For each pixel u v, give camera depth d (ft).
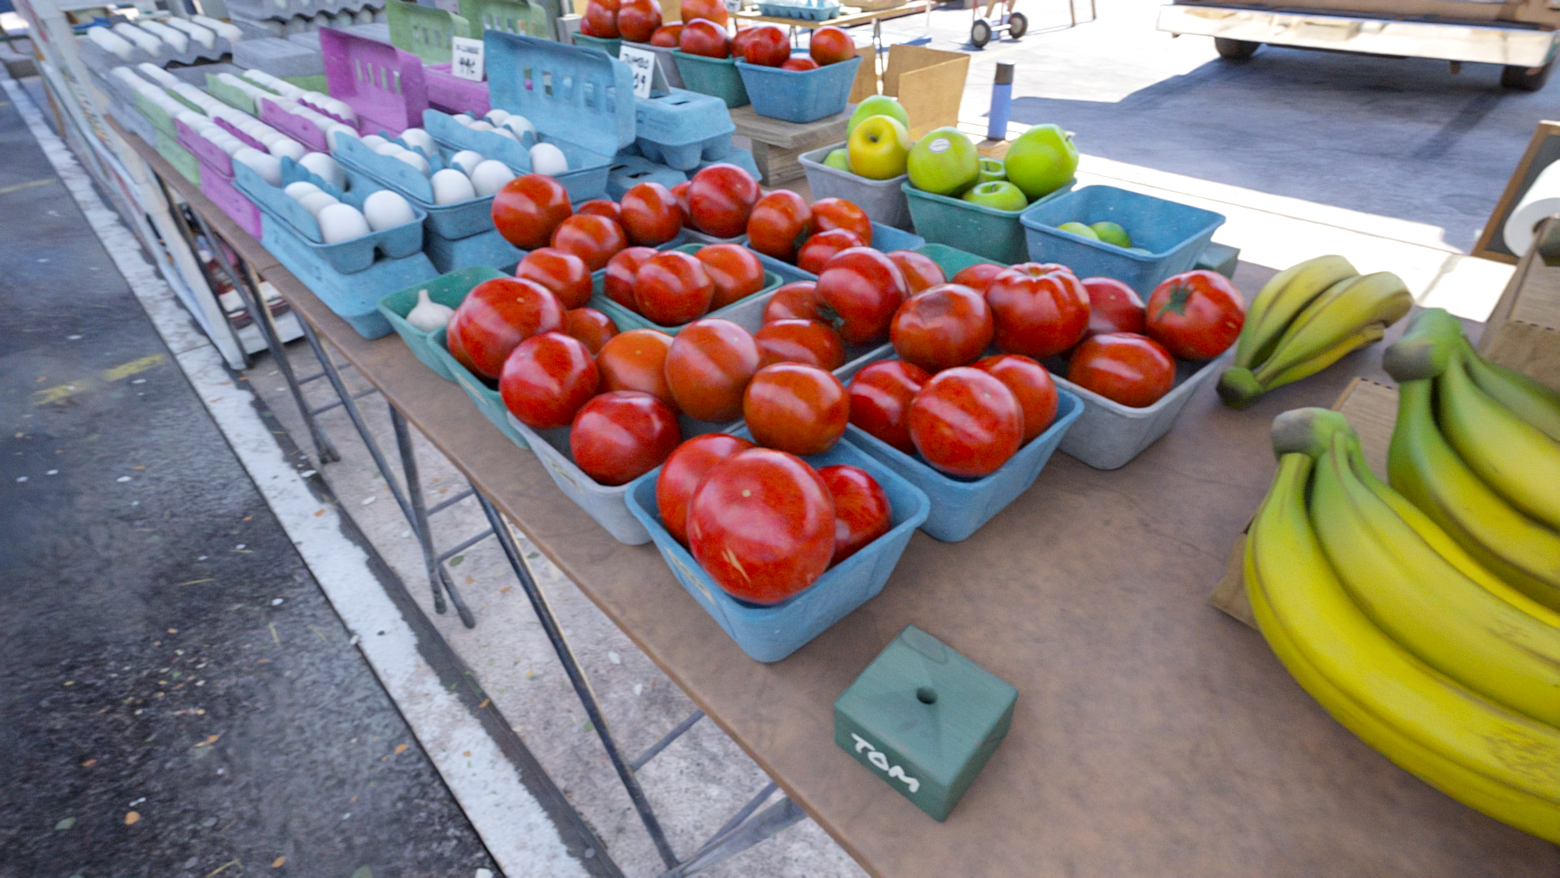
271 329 4.733
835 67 3.536
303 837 3.686
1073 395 1.778
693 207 2.556
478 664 4.473
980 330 1.768
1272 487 1.196
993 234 2.491
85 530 5.540
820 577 1.348
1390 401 1.755
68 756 4.079
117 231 10.523
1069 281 1.806
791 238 2.439
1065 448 1.971
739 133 3.726
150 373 7.340
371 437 4.341
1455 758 0.911
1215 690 1.417
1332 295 2.011
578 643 4.571
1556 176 3.982
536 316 1.813
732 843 2.068
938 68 7.098
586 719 4.150
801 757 1.338
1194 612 1.564
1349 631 1.032
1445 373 1.251
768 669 1.488
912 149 2.578
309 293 2.953
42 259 9.784
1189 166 11.178
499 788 3.853
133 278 9.199
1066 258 2.315
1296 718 1.365
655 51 4.083
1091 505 1.833
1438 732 0.931
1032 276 1.834
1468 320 2.482
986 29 18.546
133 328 8.122
